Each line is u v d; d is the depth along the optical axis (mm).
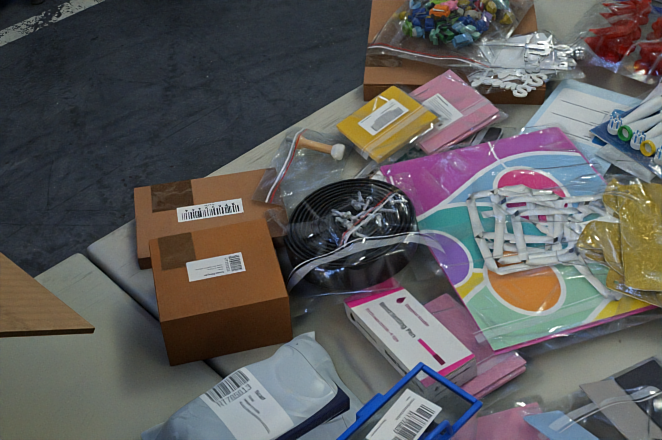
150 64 2445
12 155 2178
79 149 2185
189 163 2129
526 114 973
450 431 560
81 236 1961
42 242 1952
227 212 856
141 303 807
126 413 711
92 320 783
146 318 782
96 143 2199
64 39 2557
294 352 692
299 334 762
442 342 706
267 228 780
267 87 2344
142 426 701
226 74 2396
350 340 756
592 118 942
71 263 835
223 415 653
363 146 914
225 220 848
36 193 2071
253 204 863
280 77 2375
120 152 2170
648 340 743
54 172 2124
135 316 784
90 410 714
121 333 771
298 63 2420
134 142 2196
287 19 2588
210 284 735
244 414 655
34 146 2200
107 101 2327
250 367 685
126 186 2077
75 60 2474
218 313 716
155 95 2338
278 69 2403
